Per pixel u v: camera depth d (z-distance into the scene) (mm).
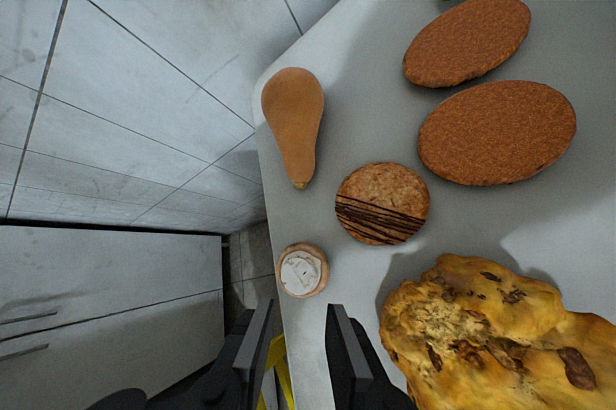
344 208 156
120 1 215
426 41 146
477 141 114
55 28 224
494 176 107
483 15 127
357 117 180
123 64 271
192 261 1003
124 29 237
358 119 179
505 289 84
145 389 689
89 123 345
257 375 51
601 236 90
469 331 88
